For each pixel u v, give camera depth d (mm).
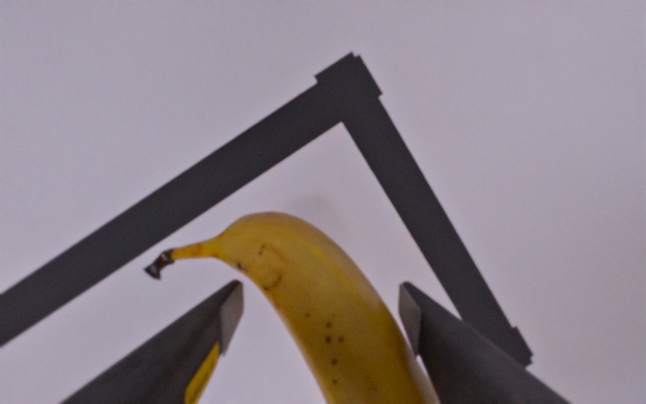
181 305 211
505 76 210
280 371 223
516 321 232
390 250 218
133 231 203
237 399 223
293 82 200
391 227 216
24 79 188
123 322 210
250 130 201
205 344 83
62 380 211
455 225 220
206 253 123
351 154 208
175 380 66
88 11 186
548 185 222
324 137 205
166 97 195
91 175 197
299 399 226
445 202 217
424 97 207
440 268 222
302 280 105
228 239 120
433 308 95
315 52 199
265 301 216
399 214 215
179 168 201
